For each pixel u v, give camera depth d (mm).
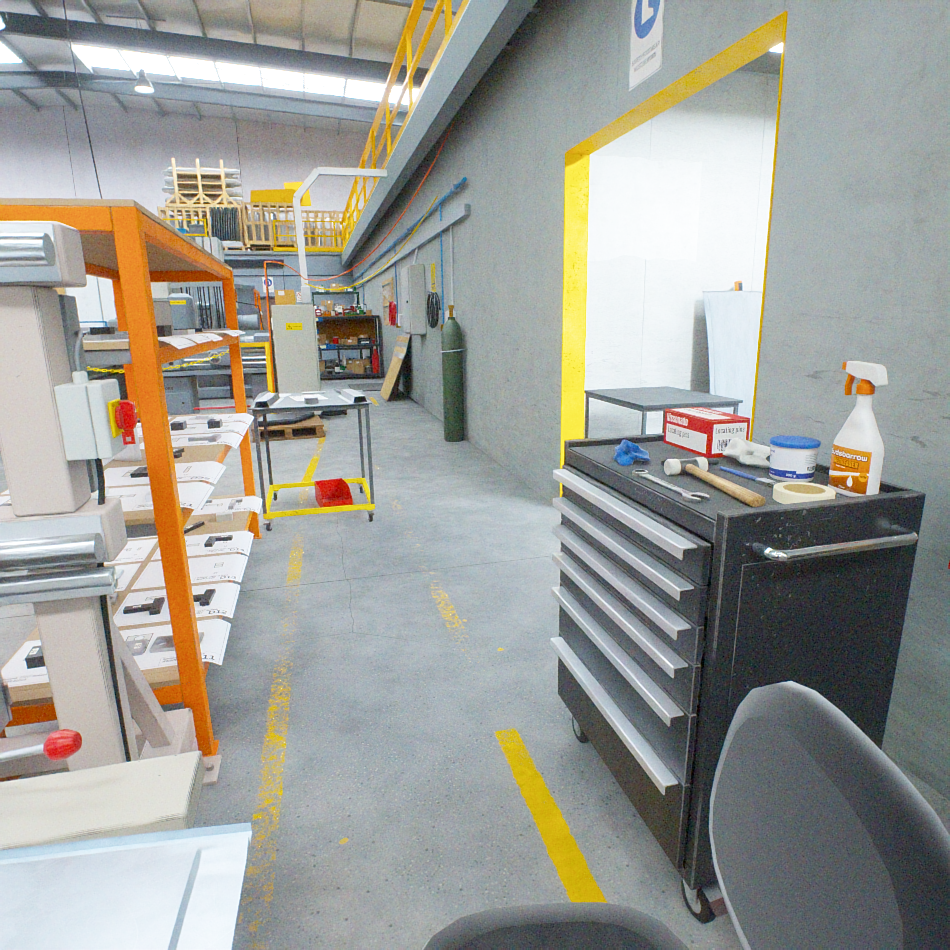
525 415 4942
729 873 756
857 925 545
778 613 1180
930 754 1740
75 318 1153
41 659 1916
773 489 1259
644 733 1420
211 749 1930
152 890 528
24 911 497
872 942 526
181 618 1808
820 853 606
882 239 1767
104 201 1524
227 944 484
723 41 2345
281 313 7867
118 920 492
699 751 1237
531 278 4570
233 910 520
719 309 5420
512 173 4789
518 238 4774
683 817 1291
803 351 2094
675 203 5318
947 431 1627
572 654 1794
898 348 1748
